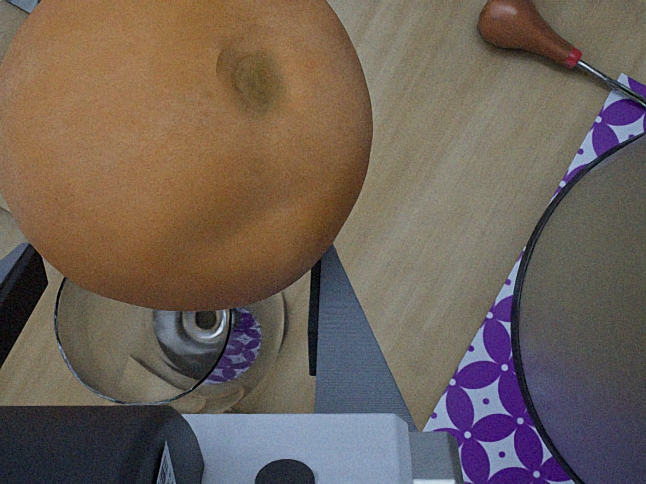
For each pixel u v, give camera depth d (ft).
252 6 0.407
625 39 1.598
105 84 0.371
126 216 0.384
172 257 0.402
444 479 0.346
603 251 1.100
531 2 1.526
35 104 0.383
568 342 1.206
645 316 0.912
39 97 0.382
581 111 1.588
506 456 1.525
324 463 0.271
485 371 1.540
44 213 0.399
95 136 0.373
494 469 1.523
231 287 0.432
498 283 1.562
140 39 0.375
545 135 1.585
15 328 0.521
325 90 0.424
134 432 0.198
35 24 0.400
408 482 0.267
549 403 1.380
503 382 1.537
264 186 0.404
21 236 1.593
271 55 0.411
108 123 0.371
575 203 1.388
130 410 0.216
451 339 1.554
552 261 1.357
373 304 1.564
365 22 1.614
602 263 1.090
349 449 0.276
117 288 0.427
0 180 0.427
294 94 0.415
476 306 1.559
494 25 1.526
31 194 0.398
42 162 0.385
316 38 0.425
